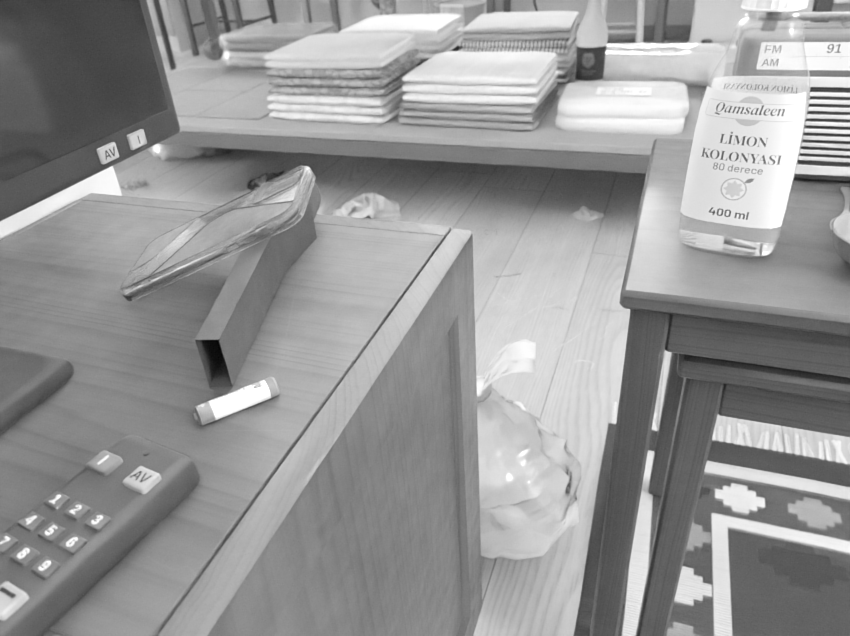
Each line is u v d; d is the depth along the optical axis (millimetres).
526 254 1644
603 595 665
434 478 533
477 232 1768
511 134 1627
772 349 467
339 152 1759
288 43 2400
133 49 471
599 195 1920
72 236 557
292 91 1806
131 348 407
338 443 331
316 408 347
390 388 390
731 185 471
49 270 506
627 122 1561
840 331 431
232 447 326
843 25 578
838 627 787
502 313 1425
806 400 495
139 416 351
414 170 2196
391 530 449
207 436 334
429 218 1865
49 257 526
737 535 905
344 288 452
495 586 870
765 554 883
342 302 436
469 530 652
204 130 1880
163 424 344
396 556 467
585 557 898
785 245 511
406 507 473
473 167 2182
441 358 506
